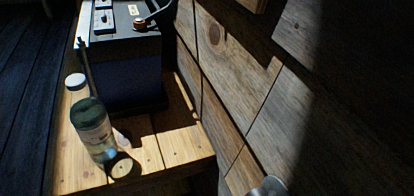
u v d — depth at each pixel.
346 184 0.168
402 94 0.117
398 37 0.115
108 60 0.395
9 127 0.869
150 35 0.393
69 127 0.447
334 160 0.178
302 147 0.214
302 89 0.205
